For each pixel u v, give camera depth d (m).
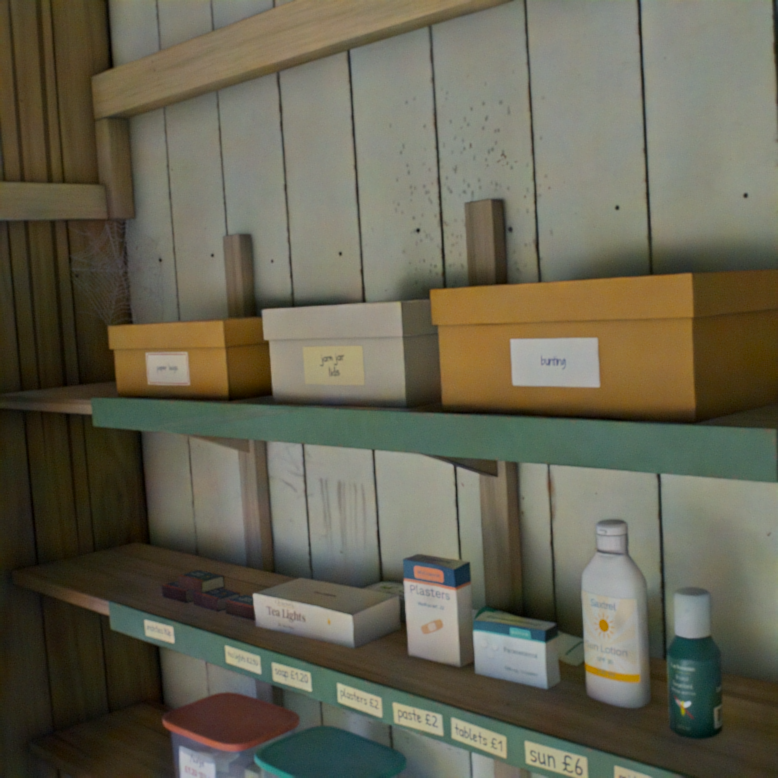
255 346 1.254
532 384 0.907
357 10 1.253
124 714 1.715
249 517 1.531
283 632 1.226
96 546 1.711
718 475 0.754
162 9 1.600
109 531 1.728
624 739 0.880
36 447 1.633
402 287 1.305
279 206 1.452
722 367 0.829
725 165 0.991
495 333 0.931
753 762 0.821
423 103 1.250
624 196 1.071
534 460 0.869
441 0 1.161
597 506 1.133
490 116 1.182
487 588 1.223
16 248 1.604
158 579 1.504
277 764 1.268
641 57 1.045
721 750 0.847
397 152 1.287
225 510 1.614
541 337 0.896
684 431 0.769
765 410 0.853
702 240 1.016
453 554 1.290
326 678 1.087
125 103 1.622
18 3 1.597
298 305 1.445
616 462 0.813
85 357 1.692
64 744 1.605
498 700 0.983
